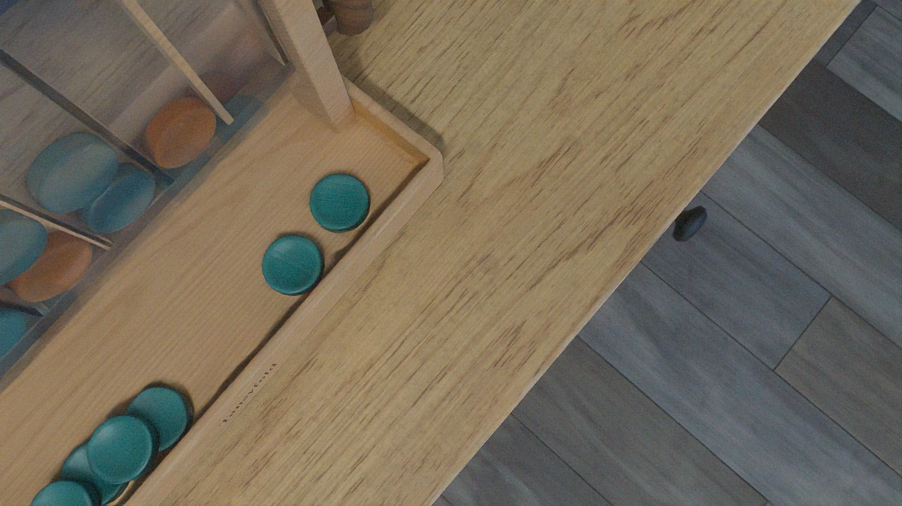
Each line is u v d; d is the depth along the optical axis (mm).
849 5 383
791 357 1182
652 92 373
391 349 343
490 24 384
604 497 1135
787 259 1223
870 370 1175
